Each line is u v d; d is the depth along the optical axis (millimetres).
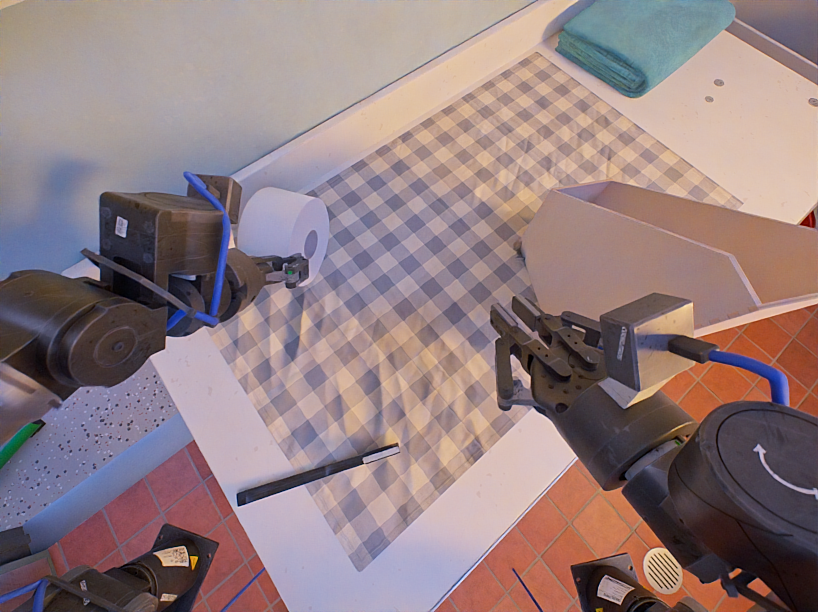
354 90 565
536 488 460
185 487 1210
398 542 437
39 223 411
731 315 242
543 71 740
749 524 128
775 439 140
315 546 435
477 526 444
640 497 198
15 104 323
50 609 292
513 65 746
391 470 465
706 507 146
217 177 324
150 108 397
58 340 184
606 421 213
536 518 1187
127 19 330
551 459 473
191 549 418
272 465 467
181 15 353
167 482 1215
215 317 286
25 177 369
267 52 434
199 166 489
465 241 591
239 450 473
